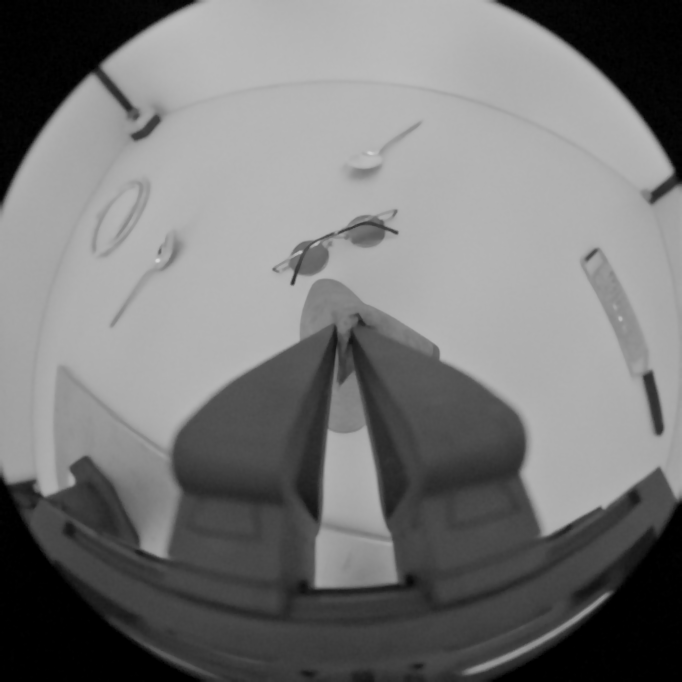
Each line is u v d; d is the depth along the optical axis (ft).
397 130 0.857
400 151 0.832
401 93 0.916
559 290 0.687
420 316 0.720
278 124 0.933
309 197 0.824
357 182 0.818
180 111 1.136
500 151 0.802
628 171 0.662
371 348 0.223
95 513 0.559
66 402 0.777
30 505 1.732
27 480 0.681
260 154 0.899
